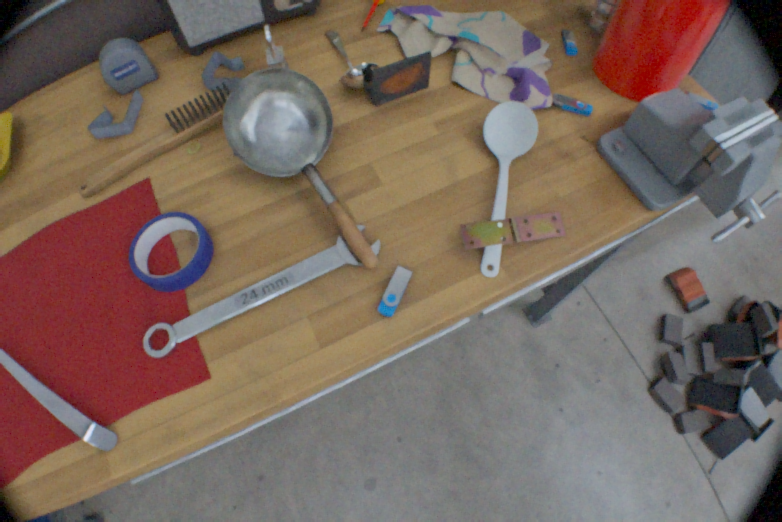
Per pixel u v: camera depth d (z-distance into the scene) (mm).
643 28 460
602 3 559
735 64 800
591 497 1095
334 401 1242
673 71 488
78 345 414
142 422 379
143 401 387
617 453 1143
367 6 658
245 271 448
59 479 353
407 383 1259
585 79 568
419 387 1253
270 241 463
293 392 390
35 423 376
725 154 353
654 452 1136
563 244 450
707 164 421
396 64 502
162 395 389
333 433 1202
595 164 498
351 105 553
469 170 499
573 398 1221
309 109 511
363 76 530
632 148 491
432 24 599
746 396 1099
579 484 1112
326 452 1179
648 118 455
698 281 1328
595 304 1351
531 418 1201
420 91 561
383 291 432
